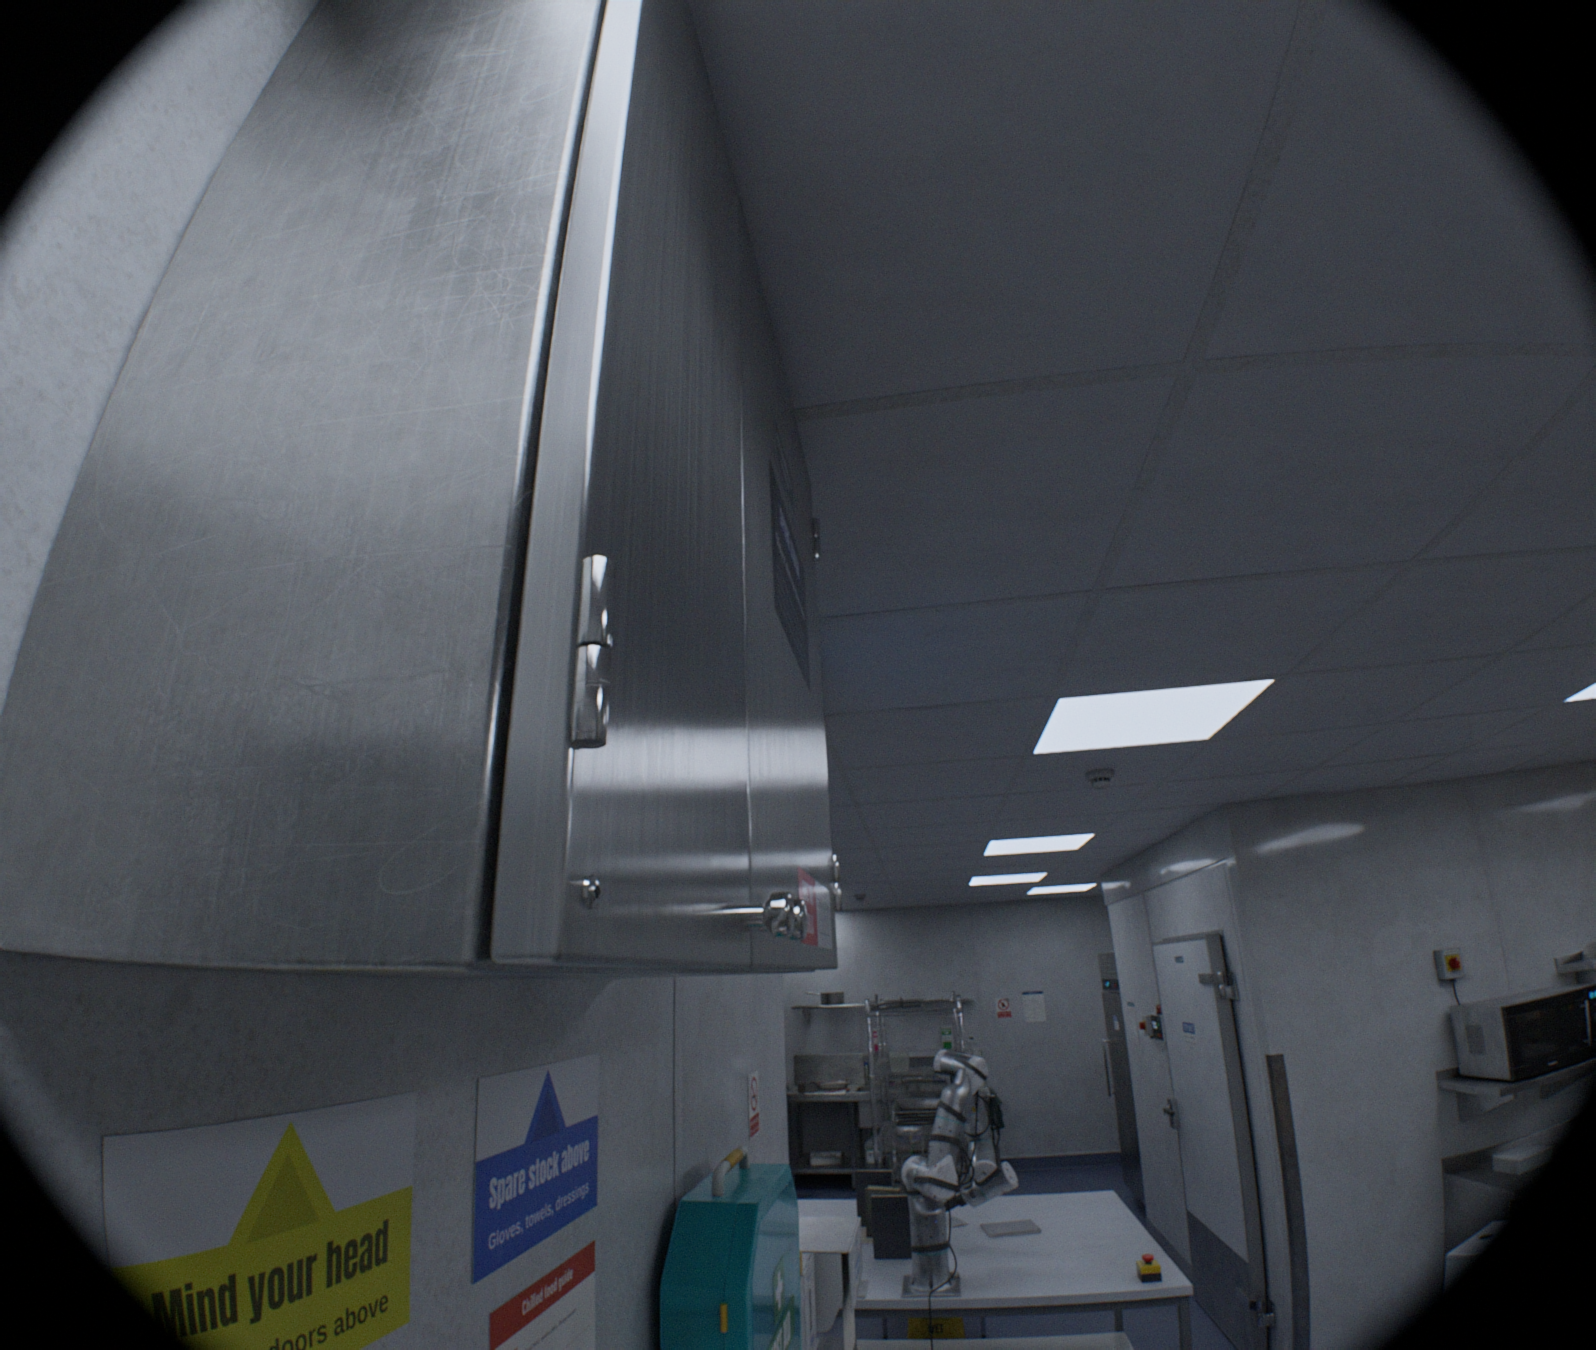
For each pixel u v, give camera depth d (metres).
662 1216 0.912
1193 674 1.878
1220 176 0.653
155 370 0.320
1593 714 2.440
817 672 0.901
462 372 0.279
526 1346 0.570
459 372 0.280
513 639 0.242
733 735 0.428
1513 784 3.283
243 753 0.236
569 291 0.288
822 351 0.861
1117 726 2.277
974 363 0.885
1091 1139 7.146
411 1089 0.495
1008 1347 3.160
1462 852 3.230
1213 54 0.547
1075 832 4.057
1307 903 3.289
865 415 0.965
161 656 0.257
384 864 0.214
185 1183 0.313
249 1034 0.372
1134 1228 2.889
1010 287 0.782
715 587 0.419
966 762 2.594
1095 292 0.787
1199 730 2.354
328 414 0.285
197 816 0.231
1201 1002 3.766
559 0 0.380
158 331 0.332
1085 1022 7.543
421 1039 0.514
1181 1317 2.234
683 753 0.329
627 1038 0.877
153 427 0.305
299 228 0.339
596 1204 0.737
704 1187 0.983
